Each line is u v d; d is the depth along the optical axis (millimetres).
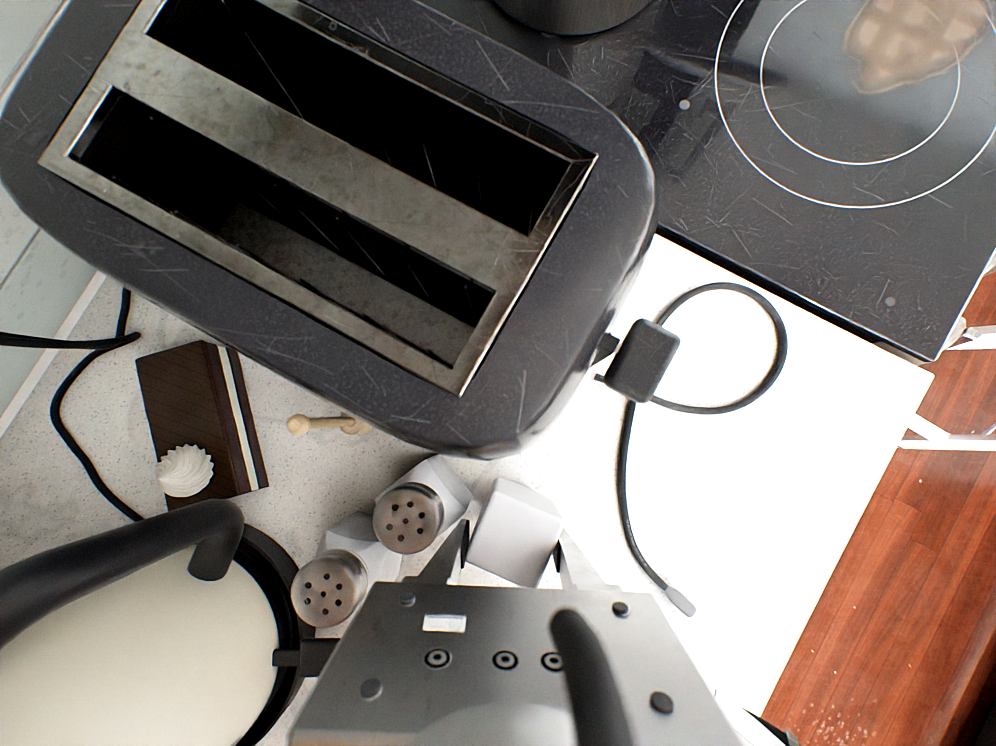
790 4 351
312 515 334
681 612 322
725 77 348
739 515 326
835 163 340
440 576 193
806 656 1181
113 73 158
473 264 149
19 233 291
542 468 332
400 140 201
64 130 157
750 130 344
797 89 346
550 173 164
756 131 344
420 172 222
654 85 349
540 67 155
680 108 347
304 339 150
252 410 341
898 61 345
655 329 175
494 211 221
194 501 295
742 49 349
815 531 324
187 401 300
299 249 225
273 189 179
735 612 321
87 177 155
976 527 1196
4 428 344
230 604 271
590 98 154
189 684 227
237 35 188
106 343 297
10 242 290
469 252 150
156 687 212
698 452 330
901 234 335
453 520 268
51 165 156
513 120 153
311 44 166
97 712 189
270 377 343
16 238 291
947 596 1184
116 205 154
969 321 1237
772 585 322
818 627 1186
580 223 150
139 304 350
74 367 347
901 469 1211
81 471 341
